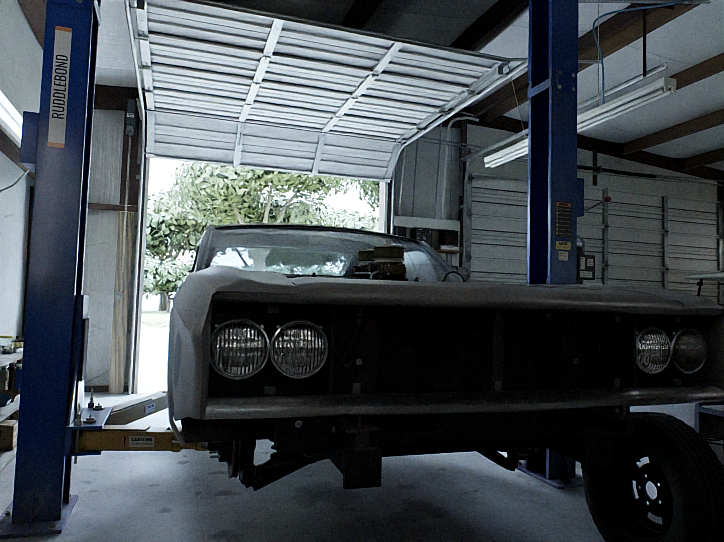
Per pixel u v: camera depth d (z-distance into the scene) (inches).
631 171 357.01
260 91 227.42
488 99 309.02
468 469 152.21
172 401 72.28
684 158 375.63
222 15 170.18
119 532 104.45
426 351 73.53
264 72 205.36
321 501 124.15
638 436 94.58
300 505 121.30
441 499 127.74
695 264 368.31
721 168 382.81
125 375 264.22
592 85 281.59
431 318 73.94
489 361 67.47
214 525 109.07
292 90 225.25
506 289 63.74
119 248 258.38
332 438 65.77
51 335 108.37
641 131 335.44
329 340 61.13
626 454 100.84
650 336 74.34
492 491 134.40
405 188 314.78
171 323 81.00
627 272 350.11
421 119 253.86
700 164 360.82
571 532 110.81
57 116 110.66
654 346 74.06
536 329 79.10
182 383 58.22
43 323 108.04
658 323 80.92
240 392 61.74
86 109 112.97
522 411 63.83
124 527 106.81
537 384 78.58
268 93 229.05
